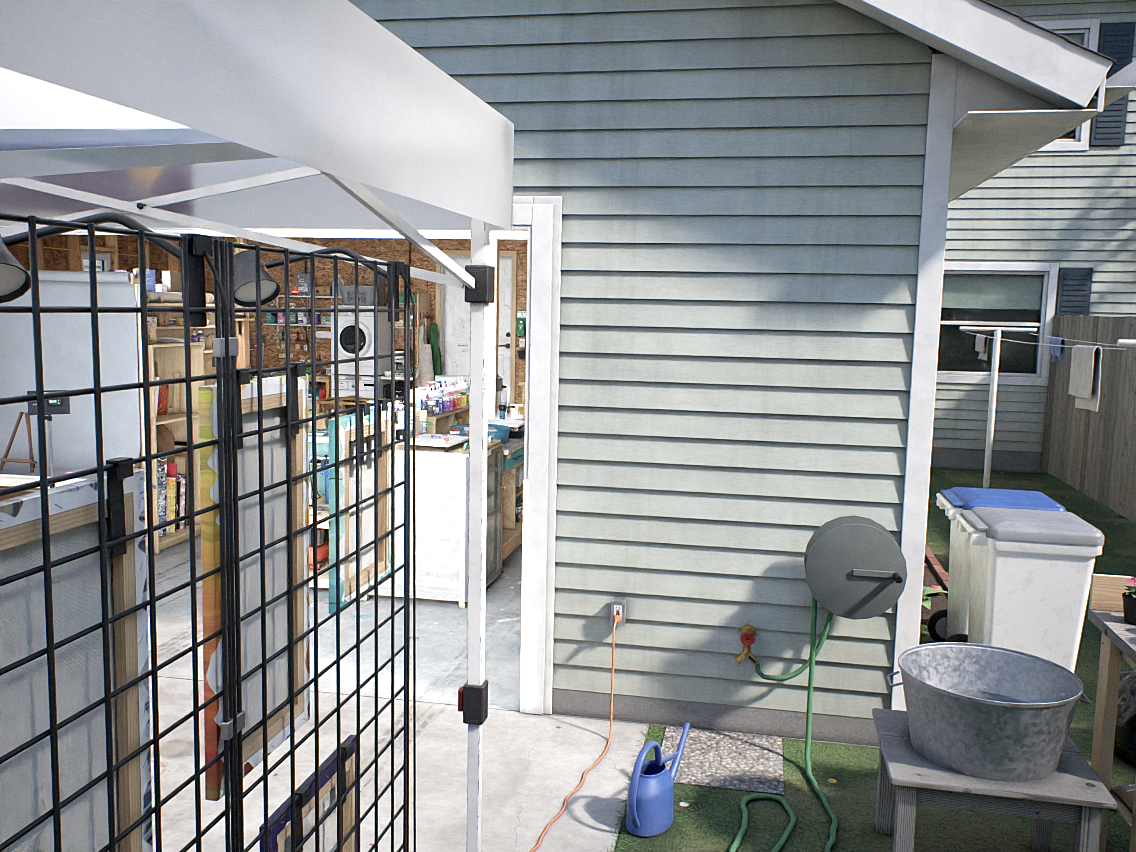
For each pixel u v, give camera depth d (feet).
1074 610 14.572
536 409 14.081
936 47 12.526
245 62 3.105
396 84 4.340
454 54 13.846
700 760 13.234
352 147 3.935
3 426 23.413
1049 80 11.513
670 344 13.724
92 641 3.321
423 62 4.658
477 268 6.215
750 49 13.094
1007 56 11.567
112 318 22.556
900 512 13.410
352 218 6.575
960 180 17.566
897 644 13.566
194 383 25.003
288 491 4.422
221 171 6.724
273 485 4.309
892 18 12.320
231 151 3.291
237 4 3.045
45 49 2.261
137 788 3.514
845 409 13.374
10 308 2.775
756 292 13.421
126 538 3.324
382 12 13.951
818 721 13.927
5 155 2.332
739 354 13.550
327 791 5.092
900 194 12.951
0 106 6.529
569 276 13.899
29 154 2.406
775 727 14.054
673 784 11.622
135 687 3.472
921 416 13.164
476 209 5.584
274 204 6.677
